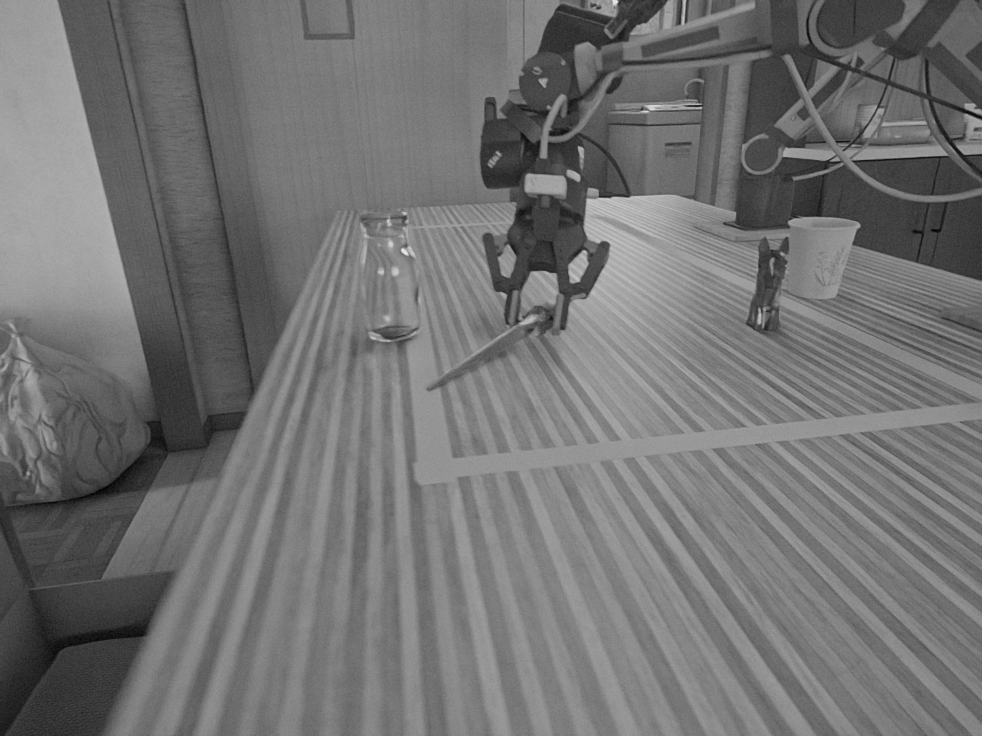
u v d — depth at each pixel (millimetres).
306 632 290
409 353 621
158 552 1577
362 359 610
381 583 319
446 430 469
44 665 961
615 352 609
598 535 350
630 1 1085
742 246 1040
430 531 357
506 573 323
